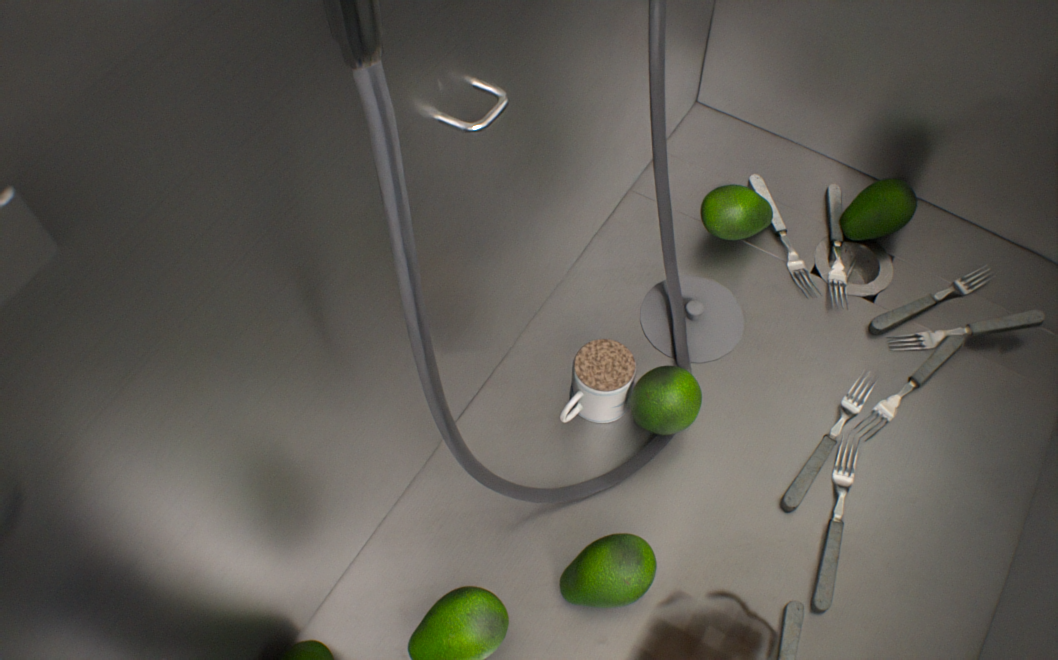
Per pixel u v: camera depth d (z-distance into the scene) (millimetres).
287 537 626
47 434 355
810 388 860
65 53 275
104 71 294
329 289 517
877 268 943
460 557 774
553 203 795
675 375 760
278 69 381
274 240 444
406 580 763
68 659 439
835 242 944
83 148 303
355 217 505
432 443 813
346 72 427
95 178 316
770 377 867
